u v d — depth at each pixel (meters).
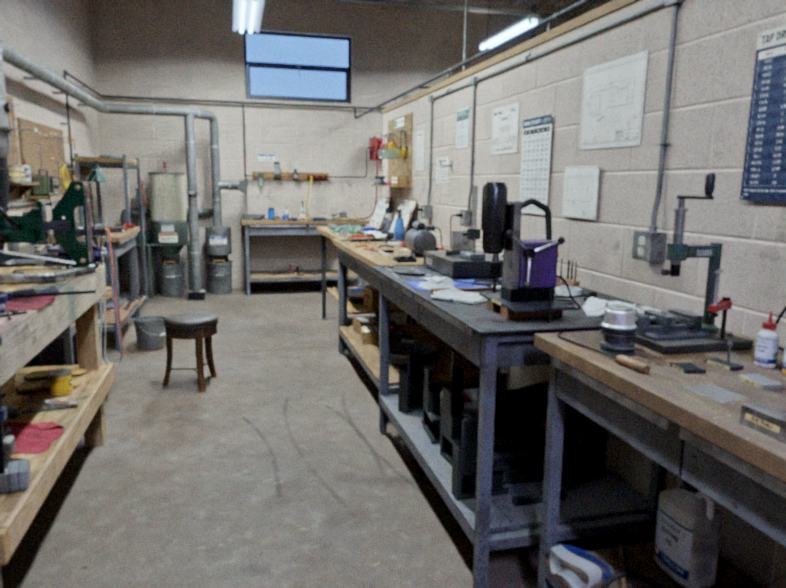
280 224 7.386
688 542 1.754
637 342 1.733
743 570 1.909
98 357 3.149
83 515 2.543
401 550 2.322
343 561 2.251
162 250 7.243
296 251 8.058
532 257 2.028
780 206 1.737
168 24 7.253
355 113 7.861
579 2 2.798
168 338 4.104
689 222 2.080
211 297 7.314
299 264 8.097
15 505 1.828
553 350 1.740
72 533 2.414
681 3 2.088
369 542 2.371
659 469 2.149
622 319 1.603
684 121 2.089
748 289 1.852
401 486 2.810
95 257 3.046
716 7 1.941
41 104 5.091
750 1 1.817
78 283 2.635
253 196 7.811
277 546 2.339
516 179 3.323
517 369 3.384
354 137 7.991
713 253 1.742
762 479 1.073
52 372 2.756
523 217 3.257
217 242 7.384
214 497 2.695
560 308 1.997
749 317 1.852
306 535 2.413
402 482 2.848
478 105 3.796
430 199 4.769
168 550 2.308
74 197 2.753
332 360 4.784
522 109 3.230
